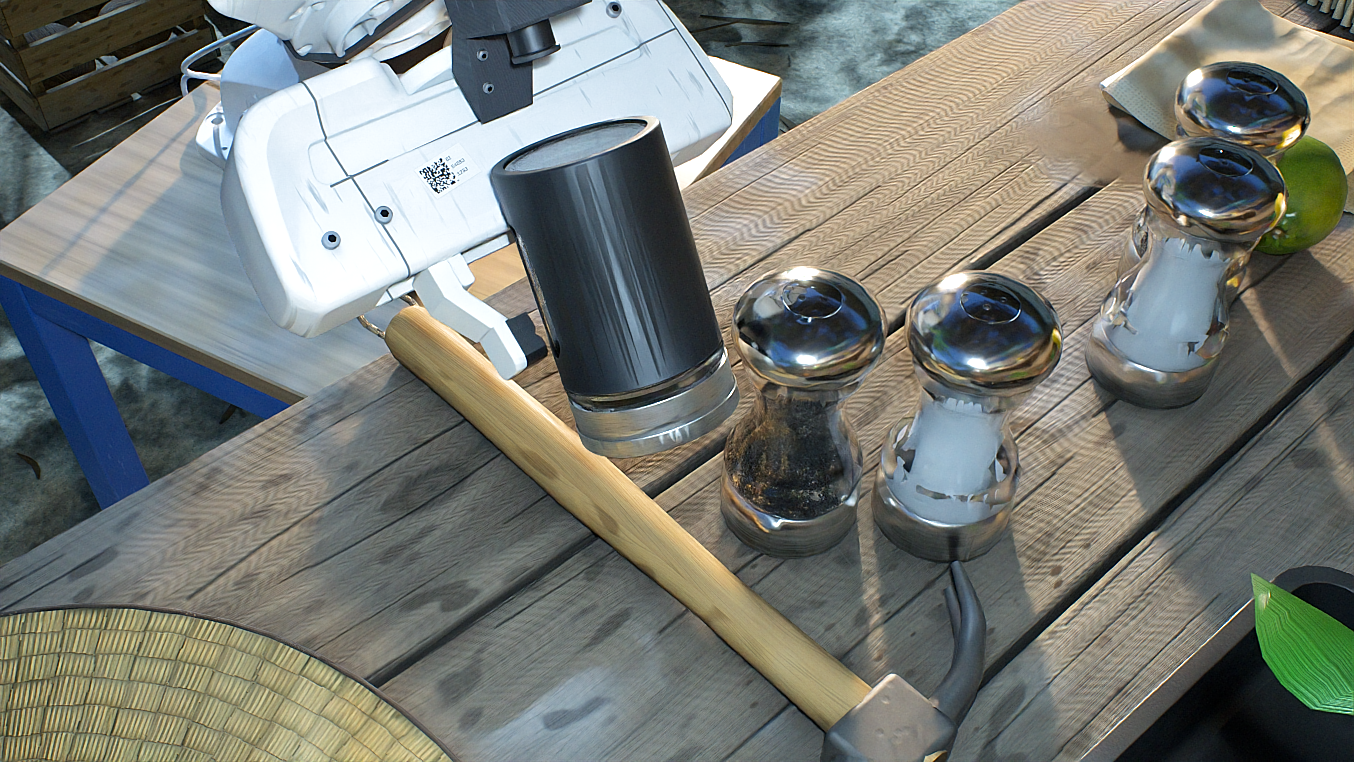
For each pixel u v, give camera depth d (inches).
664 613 21.50
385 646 20.98
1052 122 30.90
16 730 19.24
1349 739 19.96
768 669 20.00
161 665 19.82
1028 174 29.59
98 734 19.29
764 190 29.07
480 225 18.50
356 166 18.08
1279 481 23.57
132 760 19.14
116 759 19.13
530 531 22.58
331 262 17.43
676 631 21.26
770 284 19.82
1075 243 28.01
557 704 20.33
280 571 21.94
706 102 20.68
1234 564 22.31
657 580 21.28
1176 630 21.39
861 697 19.32
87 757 19.12
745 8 95.29
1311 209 26.12
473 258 19.58
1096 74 32.38
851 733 18.87
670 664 20.84
